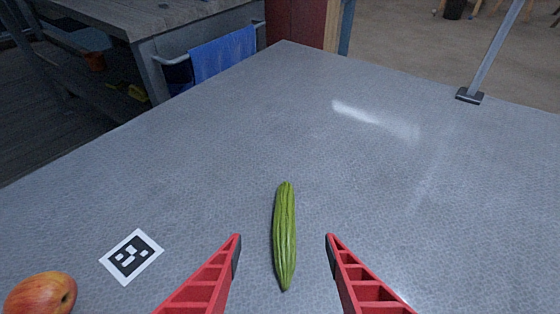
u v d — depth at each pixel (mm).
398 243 451
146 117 704
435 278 410
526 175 558
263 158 595
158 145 626
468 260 430
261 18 1148
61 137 1795
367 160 590
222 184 543
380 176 557
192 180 550
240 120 694
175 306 113
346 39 1759
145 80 888
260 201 513
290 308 381
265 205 506
